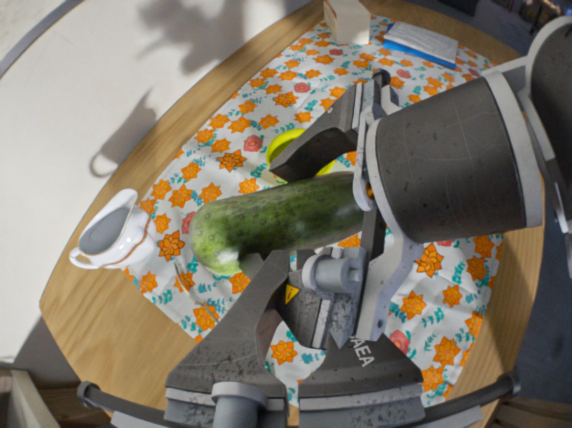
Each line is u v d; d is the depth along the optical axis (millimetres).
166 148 347
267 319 103
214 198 299
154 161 340
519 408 161
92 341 242
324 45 412
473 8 568
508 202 52
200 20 331
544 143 51
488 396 55
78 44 190
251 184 298
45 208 253
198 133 348
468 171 58
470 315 209
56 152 240
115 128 315
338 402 63
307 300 99
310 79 369
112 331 246
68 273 285
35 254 254
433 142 65
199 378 72
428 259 240
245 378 72
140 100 329
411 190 73
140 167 340
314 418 61
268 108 350
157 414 64
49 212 262
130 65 279
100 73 244
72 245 303
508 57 388
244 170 306
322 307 93
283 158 175
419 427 54
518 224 56
